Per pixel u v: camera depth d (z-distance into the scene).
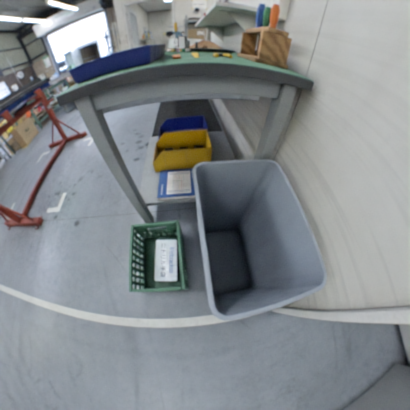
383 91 0.120
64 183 1.153
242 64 0.257
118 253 0.833
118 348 0.511
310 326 0.574
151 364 0.482
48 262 0.727
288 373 0.423
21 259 0.683
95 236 0.884
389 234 0.158
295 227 0.407
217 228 0.885
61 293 0.629
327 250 0.347
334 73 0.215
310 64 0.275
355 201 0.252
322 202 0.369
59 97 0.223
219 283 0.757
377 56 0.097
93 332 0.537
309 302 0.396
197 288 0.745
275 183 0.506
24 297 0.525
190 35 1.890
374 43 0.089
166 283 0.742
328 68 0.225
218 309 0.291
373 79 0.129
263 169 0.522
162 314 0.656
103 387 0.339
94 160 1.323
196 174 0.448
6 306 0.427
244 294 0.525
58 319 0.523
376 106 0.148
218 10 0.351
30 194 1.007
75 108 2.497
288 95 0.343
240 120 0.942
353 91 0.187
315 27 0.187
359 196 0.239
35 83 0.633
